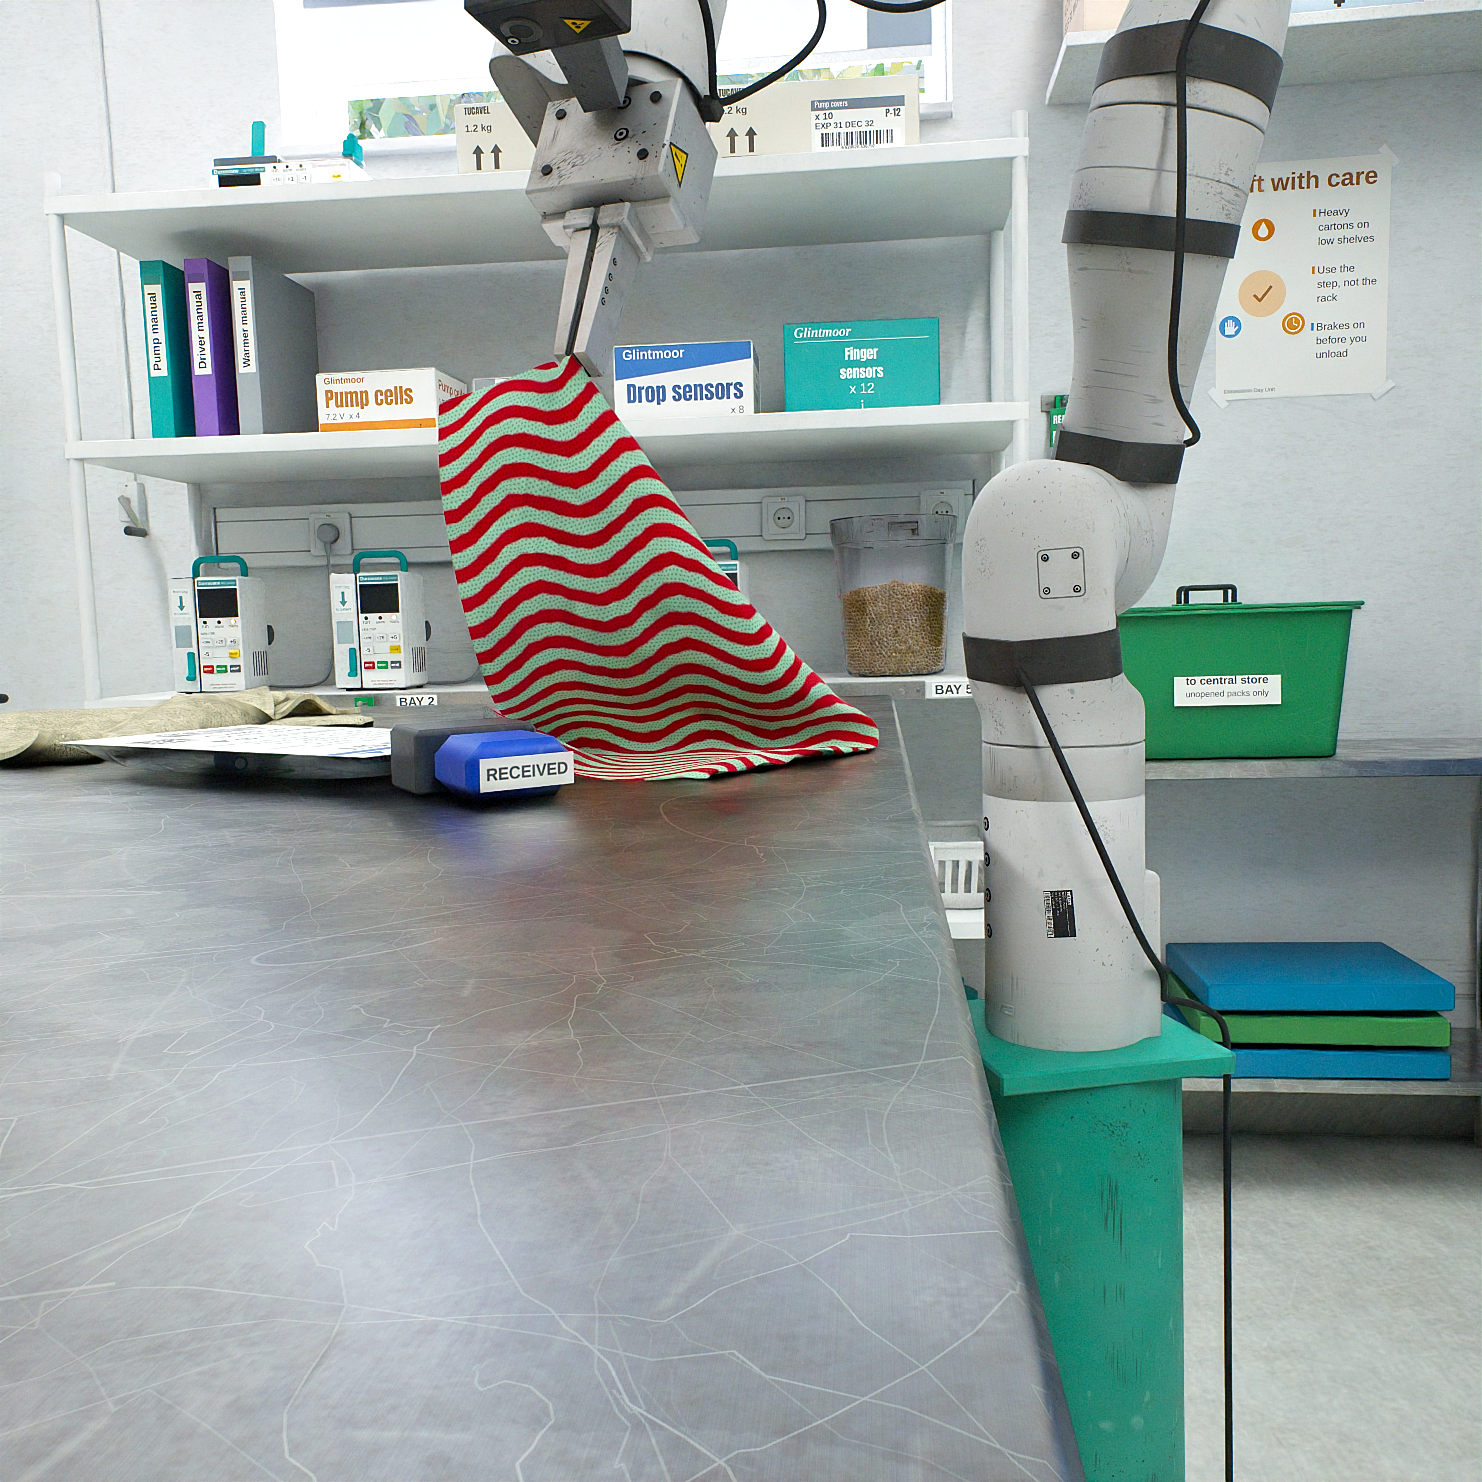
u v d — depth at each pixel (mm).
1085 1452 749
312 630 2729
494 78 725
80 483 2294
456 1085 219
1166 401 749
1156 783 2585
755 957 297
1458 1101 2577
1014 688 746
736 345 2264
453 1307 148
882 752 740
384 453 2301
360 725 1034
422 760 592
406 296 2645
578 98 687
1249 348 2492
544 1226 167
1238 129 682
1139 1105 736
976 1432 123
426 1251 162
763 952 301
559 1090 216
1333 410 2489
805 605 2622
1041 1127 739
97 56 2650
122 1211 176
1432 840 2543
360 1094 217
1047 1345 143
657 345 2275
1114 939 746
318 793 625
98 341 2717
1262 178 2463
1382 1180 2395
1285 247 2470
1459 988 2563
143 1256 163
